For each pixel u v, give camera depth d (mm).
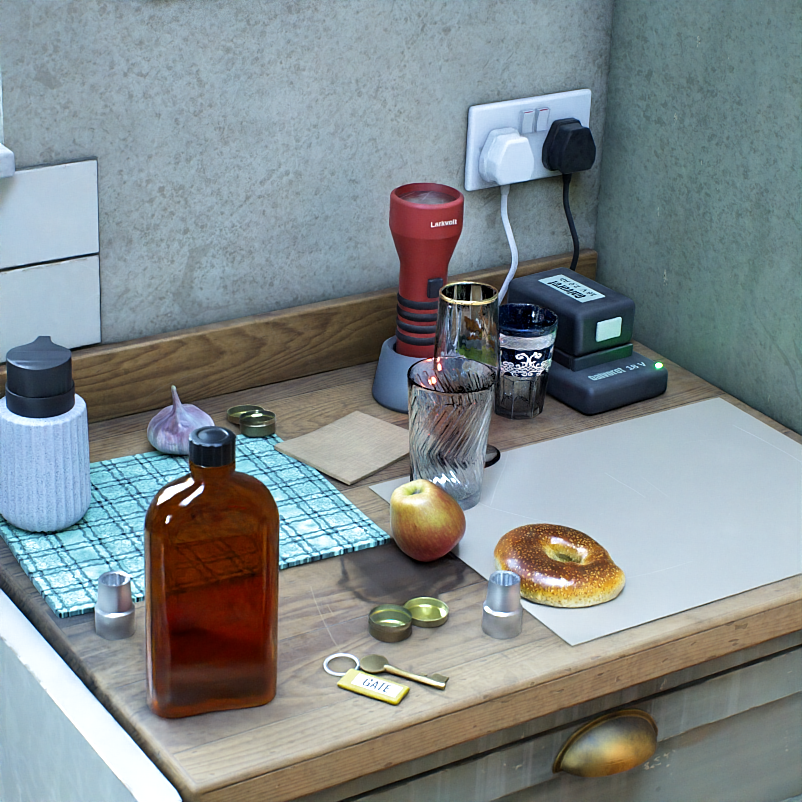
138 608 1613
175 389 1814
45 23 1750
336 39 1910
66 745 1512
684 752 1717
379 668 1541
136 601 1621
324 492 1791
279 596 1638
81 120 1802
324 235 1987
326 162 1956
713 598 1657
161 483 1795
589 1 2052
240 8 1844
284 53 1886
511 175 2030
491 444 1898
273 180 1932
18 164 1786
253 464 1834
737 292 1991
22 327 1840
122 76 1807
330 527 1735
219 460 1405
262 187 1928
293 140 1927
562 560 1682
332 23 1902
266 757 1440
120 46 1795
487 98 2029
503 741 1581
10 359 1653
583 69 2080
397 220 1889
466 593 1653
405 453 1867
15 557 1677
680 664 1627
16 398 1654
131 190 1855
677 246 2055
